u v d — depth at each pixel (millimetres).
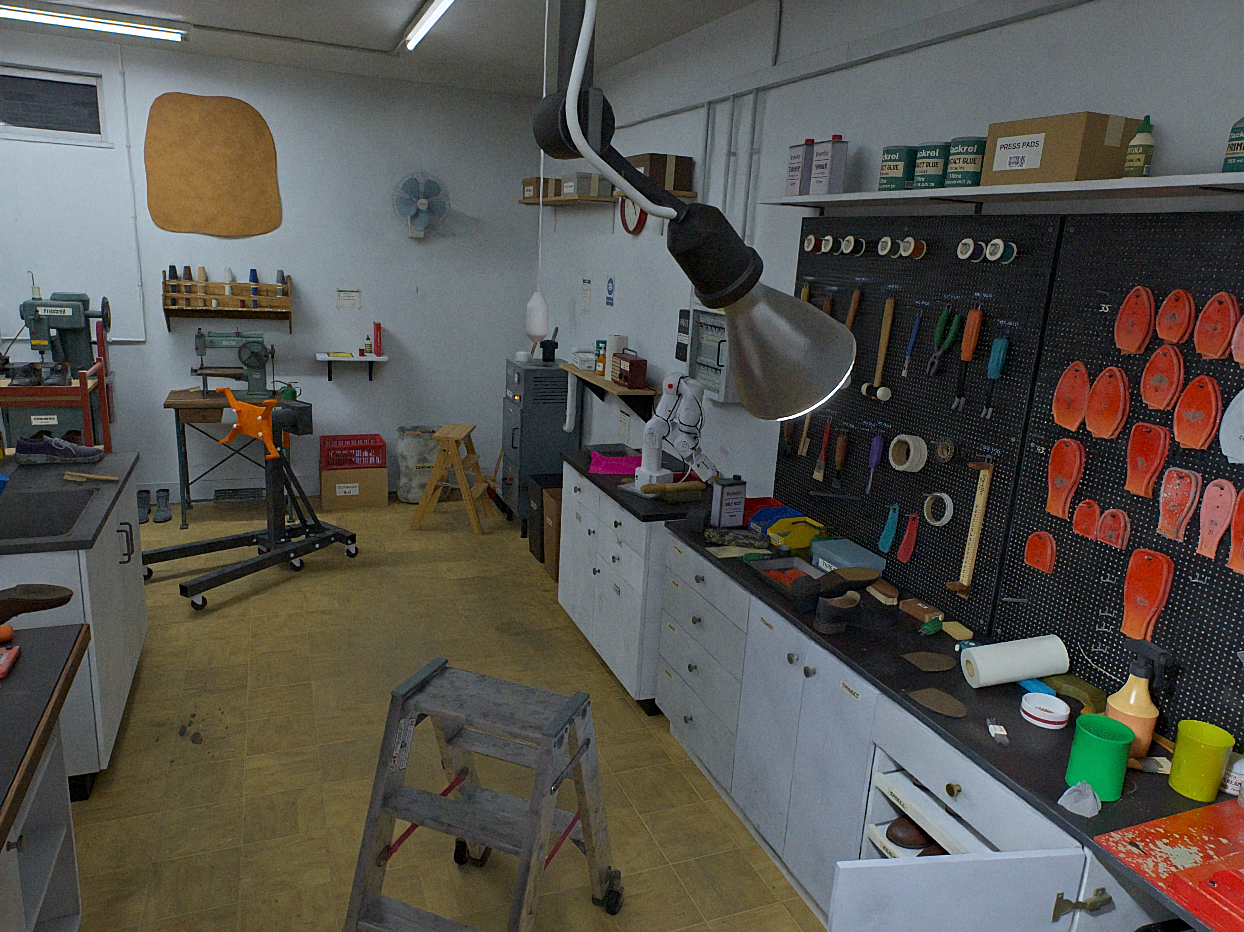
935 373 2435
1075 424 2029
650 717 3425
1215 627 1757
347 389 5869
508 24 3900
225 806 2765
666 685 3189
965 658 2056
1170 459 1829
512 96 5795
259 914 2344
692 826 2797
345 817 2744
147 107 5052
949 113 2411
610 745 3218
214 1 3828
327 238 5586
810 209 3039
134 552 3443
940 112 2443
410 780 2946
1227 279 1707
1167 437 1824
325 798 2829
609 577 3590
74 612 2599
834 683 2215
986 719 1901
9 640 1926
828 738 2250
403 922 1967
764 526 3009
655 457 3442
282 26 4224
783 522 3000
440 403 6132
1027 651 2011
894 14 2603
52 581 2556
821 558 2740
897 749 1998
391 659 3766
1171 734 1853
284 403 4642
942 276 2418
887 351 2645
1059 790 1660
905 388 2577
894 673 2085
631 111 4353
